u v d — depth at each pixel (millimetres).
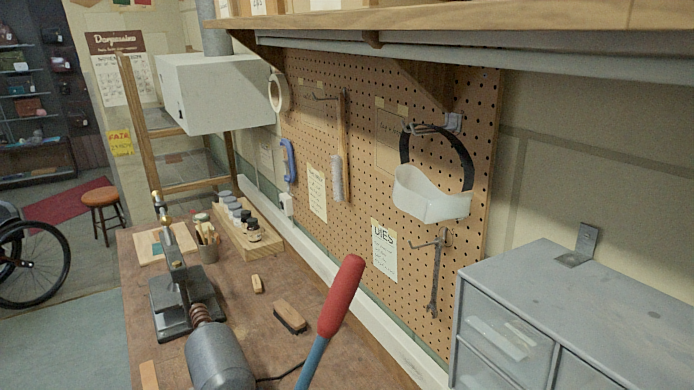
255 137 1777
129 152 2724
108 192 3602
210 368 884
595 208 520
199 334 981
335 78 979
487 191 640
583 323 427
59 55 5104
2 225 2693
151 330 1295
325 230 1257
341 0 556
